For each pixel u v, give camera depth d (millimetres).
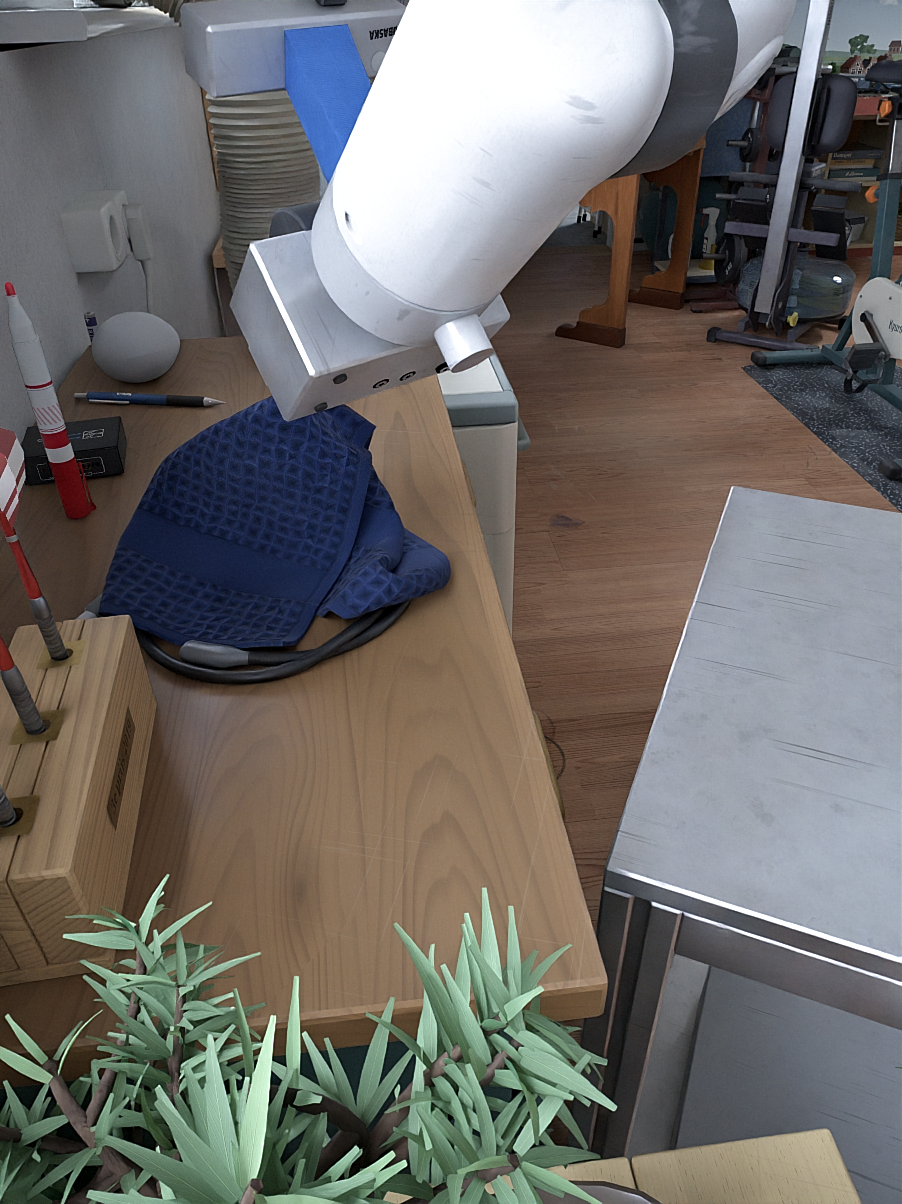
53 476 583
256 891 346
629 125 238
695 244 4202
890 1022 404
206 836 369
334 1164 94
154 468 661
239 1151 81
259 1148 81
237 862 357
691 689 526
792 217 3044
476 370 1147
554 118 226
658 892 415
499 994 93
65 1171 119
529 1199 80
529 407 2931
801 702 514
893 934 387
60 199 886
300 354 338
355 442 458
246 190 1013
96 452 637
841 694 519
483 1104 85
